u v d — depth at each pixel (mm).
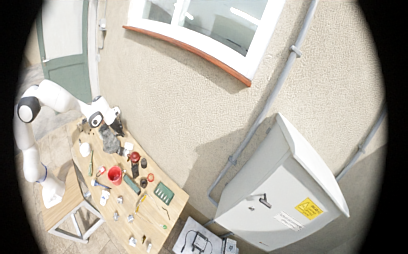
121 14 516
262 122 400
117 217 441
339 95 189
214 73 424
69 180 400
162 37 421
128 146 762
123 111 930
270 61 307
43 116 712
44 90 140
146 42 515
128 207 530
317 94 247
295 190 229
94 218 689
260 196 297
